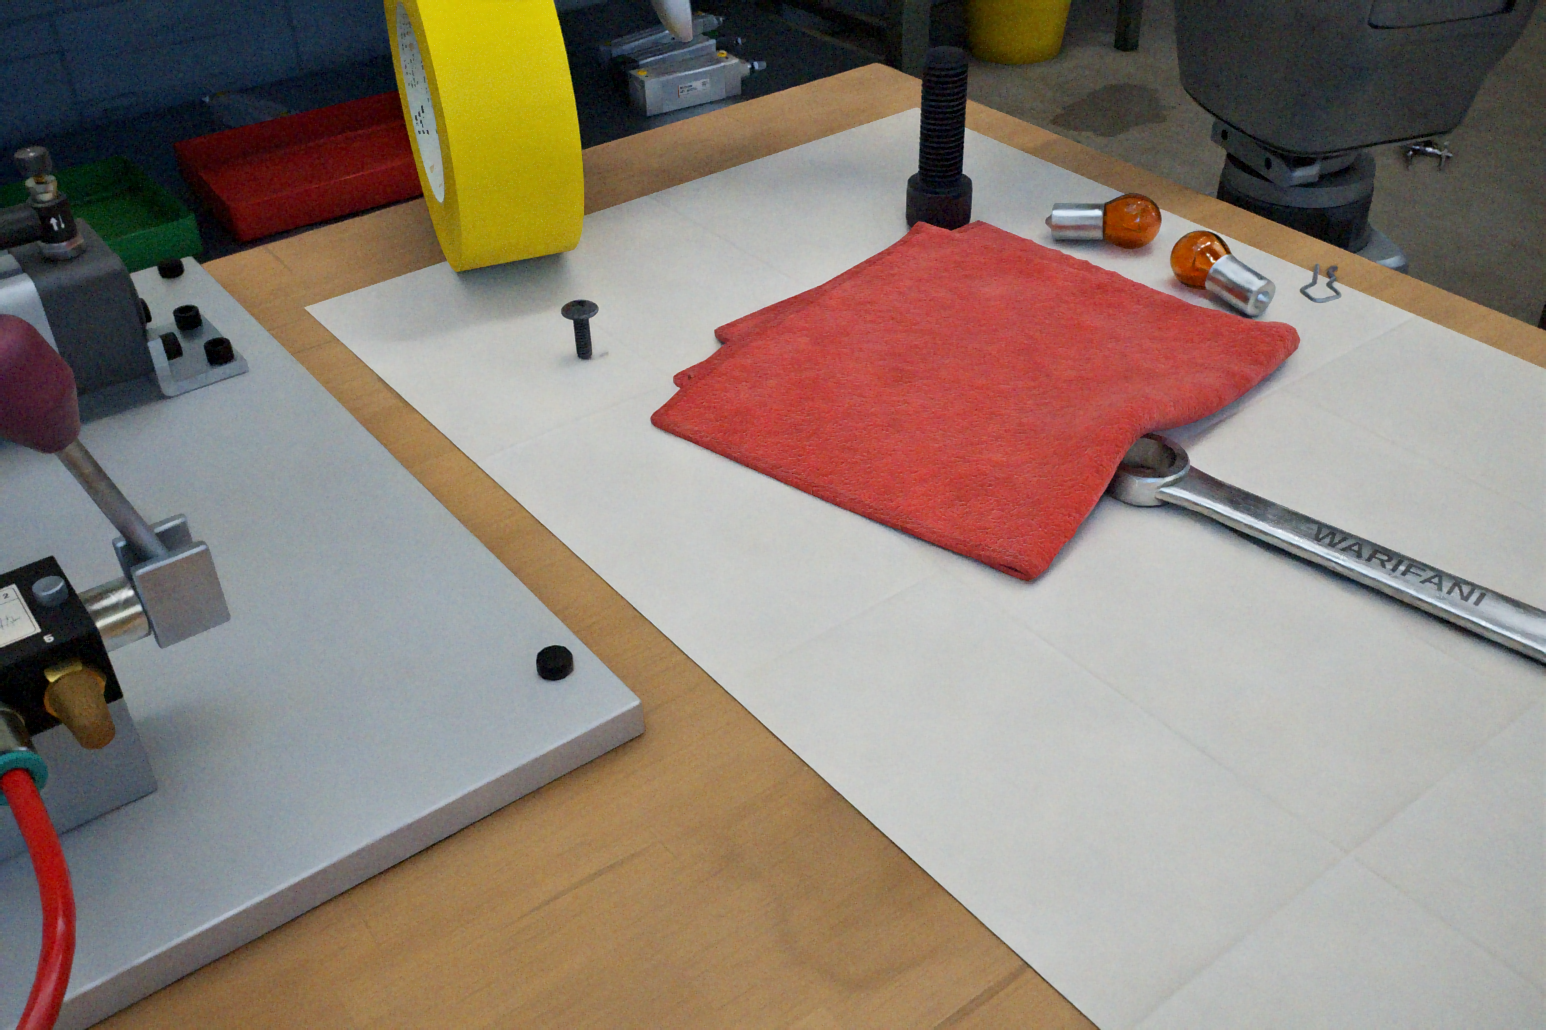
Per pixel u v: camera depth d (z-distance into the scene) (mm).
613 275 614
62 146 2493
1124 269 608
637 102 2545
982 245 602
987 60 3337
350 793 367
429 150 627
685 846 366
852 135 729
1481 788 375
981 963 337
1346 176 852
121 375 505
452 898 355
